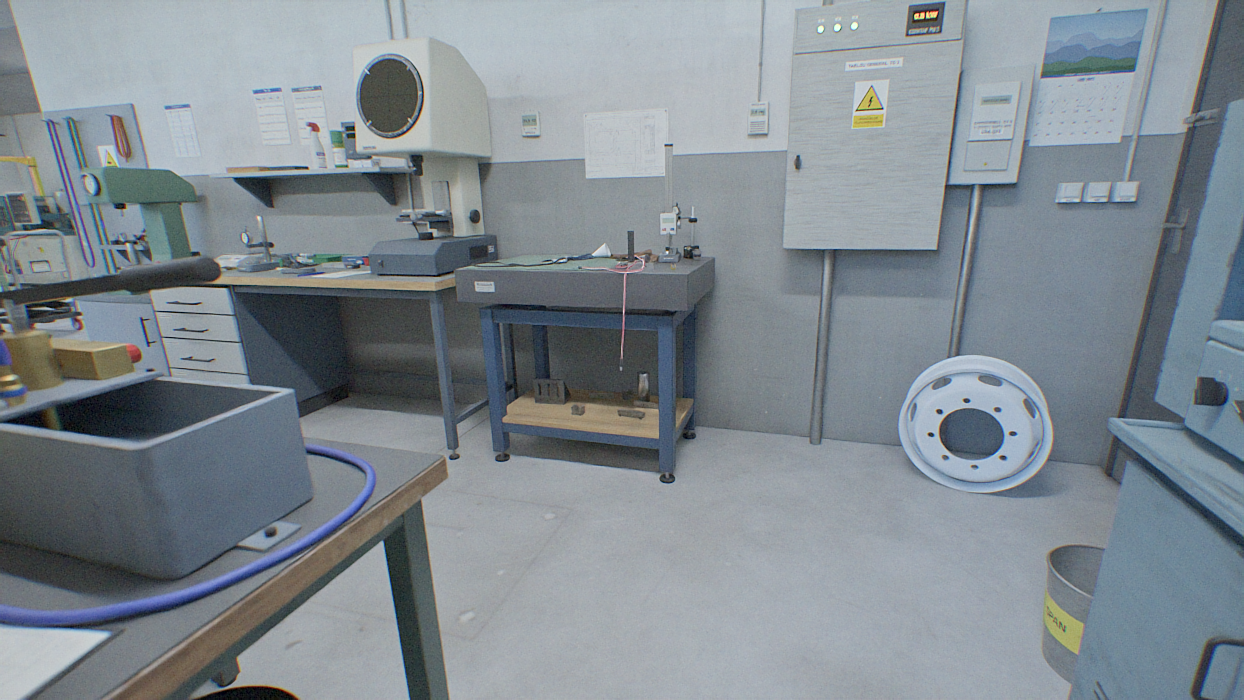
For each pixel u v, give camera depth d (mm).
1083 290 2295
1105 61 2075
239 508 626
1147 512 941
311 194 3279
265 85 3167
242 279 2661
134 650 484
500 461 2604
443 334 2481
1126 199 2140
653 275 2097
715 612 1635
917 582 1744
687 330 2659
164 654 481
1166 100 2058
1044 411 2061
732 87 2470
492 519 2136
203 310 2820
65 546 608
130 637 499
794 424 2807
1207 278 919
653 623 1597
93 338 3255
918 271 2454
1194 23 1980
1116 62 2067
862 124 2171
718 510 2167
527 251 2975
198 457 579
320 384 3288
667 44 2499
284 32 3040
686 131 2576
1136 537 966
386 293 2494
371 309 3381
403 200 3110
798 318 2659
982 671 1415
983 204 2315
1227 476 830
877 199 2228
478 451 2721
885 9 2052
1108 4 2033
